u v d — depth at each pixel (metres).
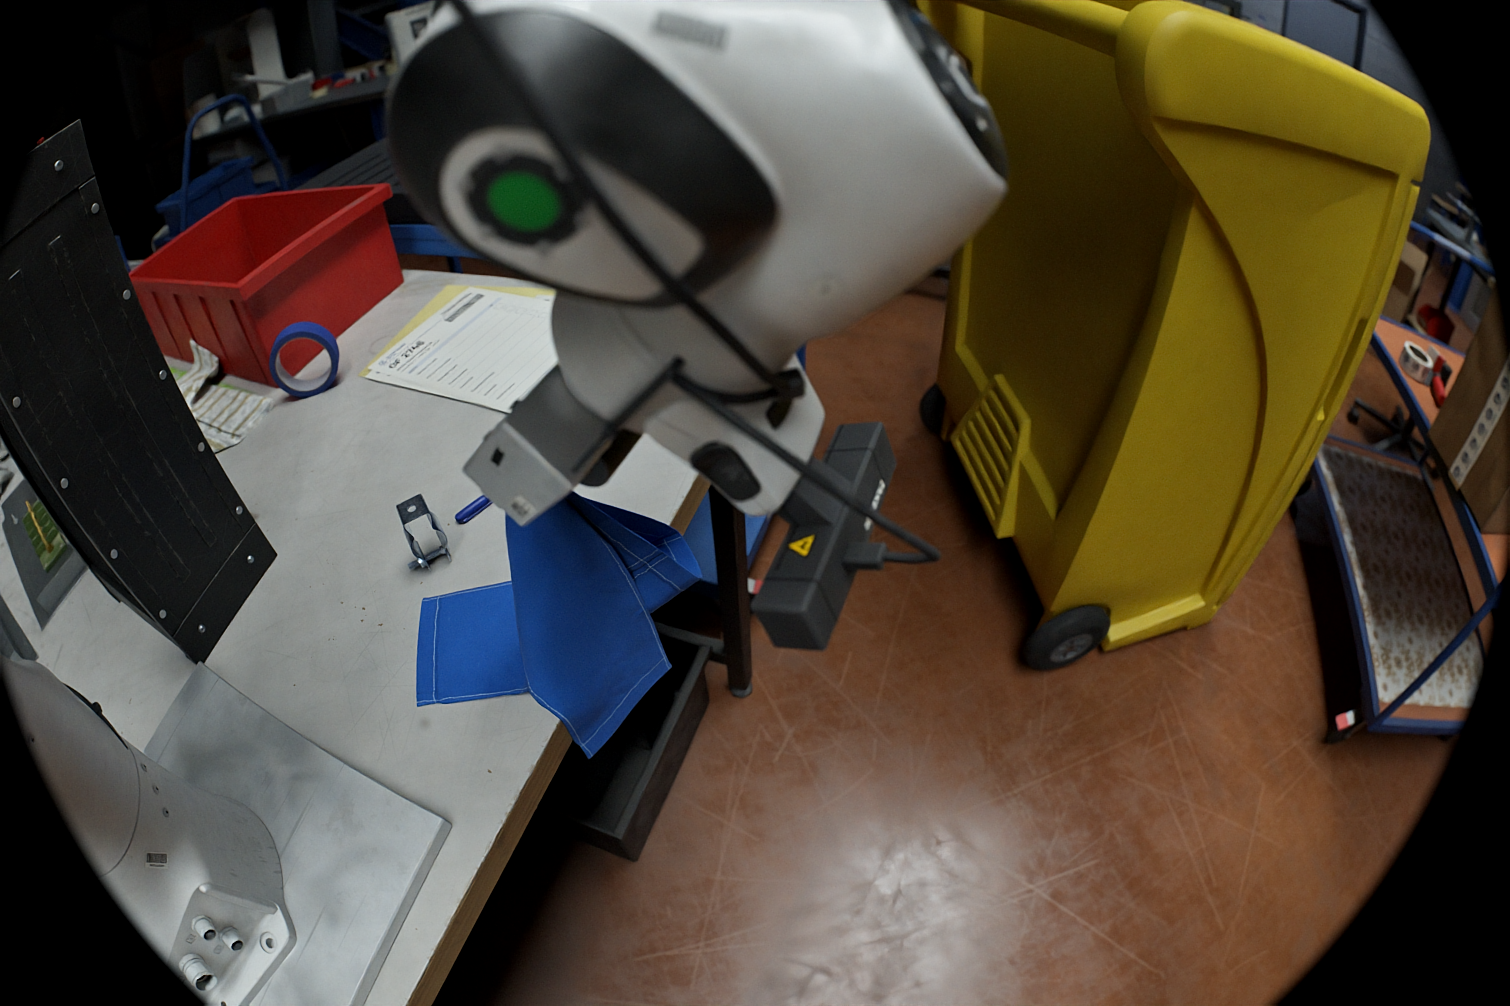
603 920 1.016
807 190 0.174
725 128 0.158
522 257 0.175
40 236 0.261
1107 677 1.335
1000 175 0.176
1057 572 1.207
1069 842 1.067
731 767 1.257
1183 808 1.068
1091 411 1.067
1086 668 1.360
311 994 0.266
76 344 0.318
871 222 0.180
